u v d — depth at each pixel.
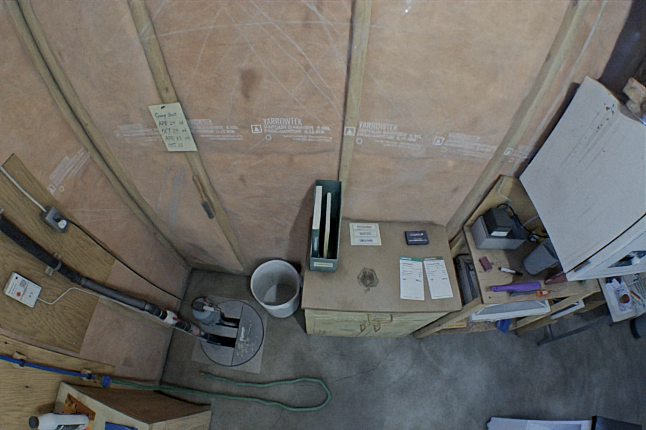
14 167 0.487
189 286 1.762
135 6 0.449
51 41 0.471
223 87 0.659
